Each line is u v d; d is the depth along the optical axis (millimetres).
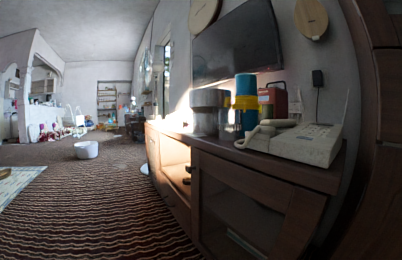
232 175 280
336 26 271
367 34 72
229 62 712
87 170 1255
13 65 2095
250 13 527
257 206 401
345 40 260
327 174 124
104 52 4652
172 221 692
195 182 423
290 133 231
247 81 411
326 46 340
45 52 2578
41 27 1724
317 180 132
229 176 289
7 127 2001
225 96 435
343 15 223
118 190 971
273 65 490
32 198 530
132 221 654
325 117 400
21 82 1723
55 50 3184
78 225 505
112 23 2906
